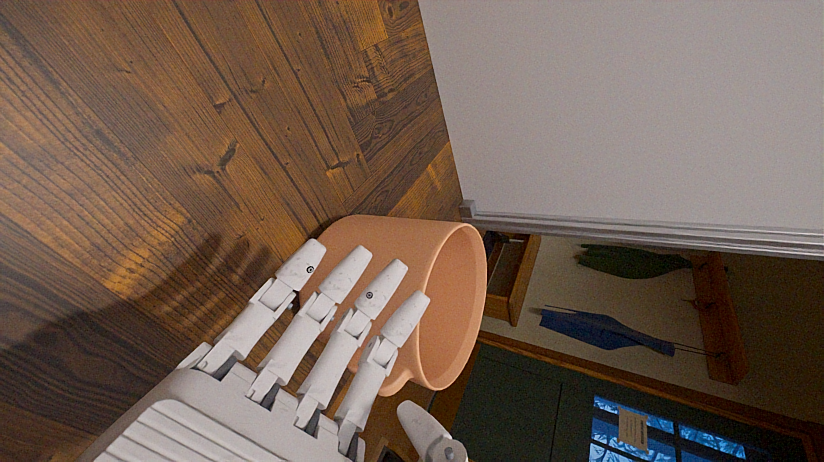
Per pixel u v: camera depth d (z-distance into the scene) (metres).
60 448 0.173
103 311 0.183
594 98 0.407
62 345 0.170
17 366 0.157
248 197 0.251
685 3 0.314
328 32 0.303
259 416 0.099
